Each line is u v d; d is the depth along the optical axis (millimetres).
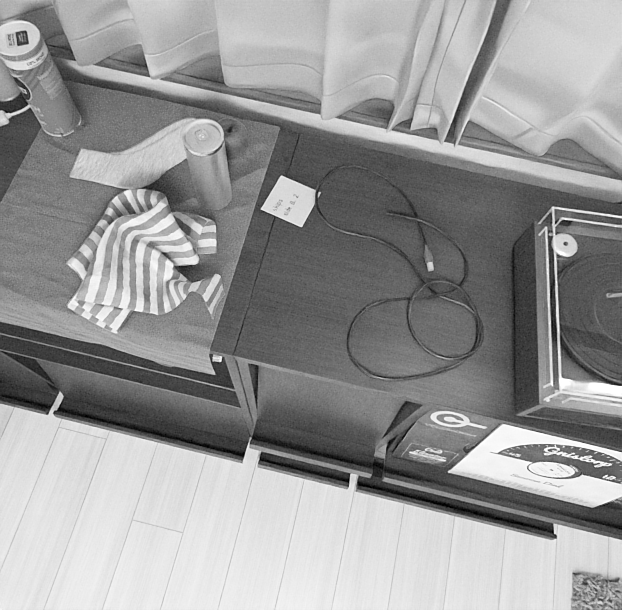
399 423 993
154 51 910
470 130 973
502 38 738
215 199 868
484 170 1040
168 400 1461
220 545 1523
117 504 1550
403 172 950
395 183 935
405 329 841
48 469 1577
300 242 889
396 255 889
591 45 745
